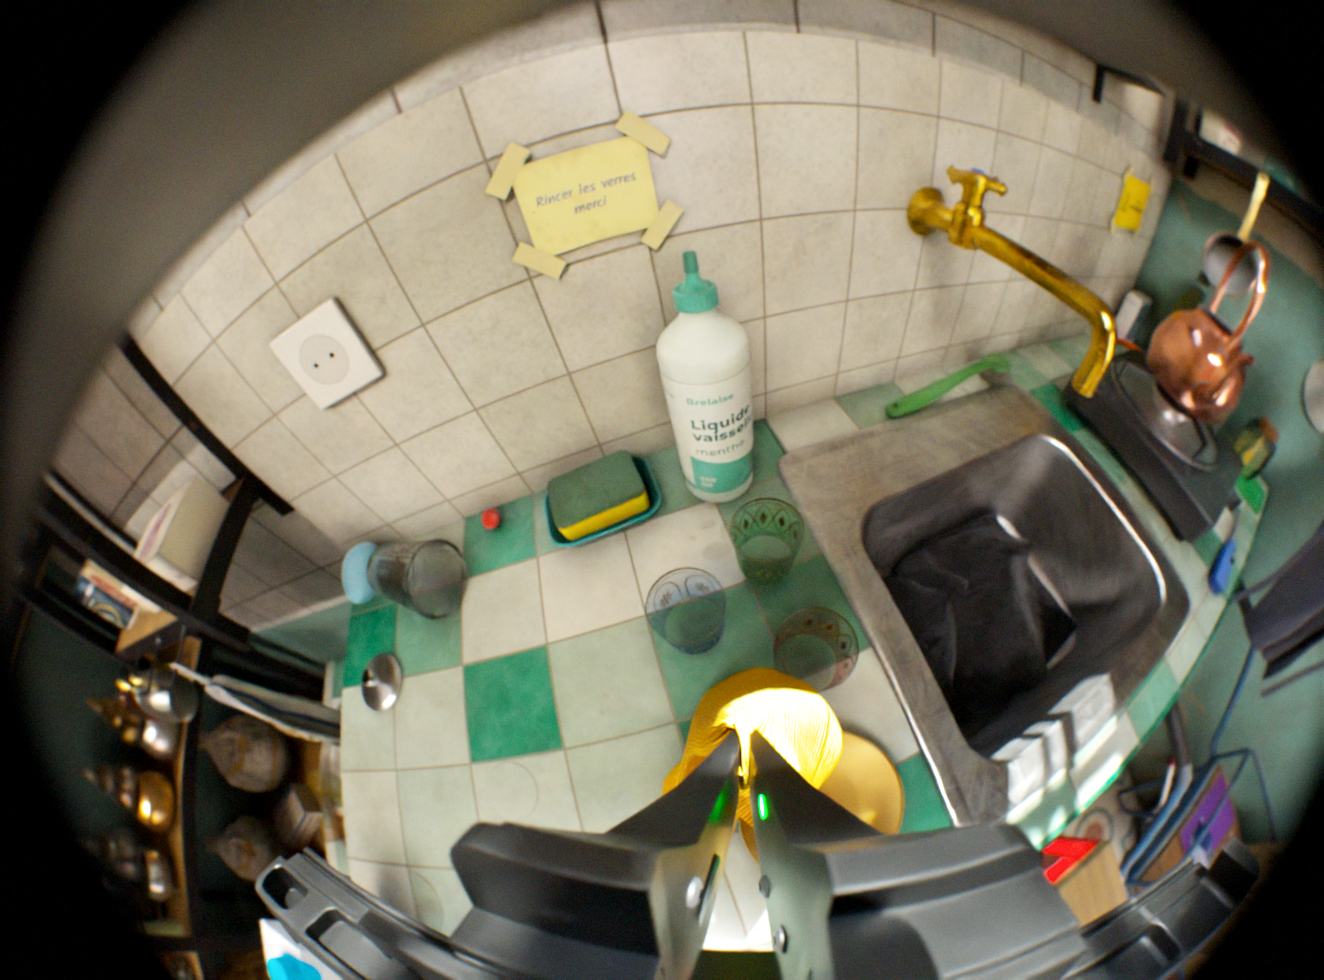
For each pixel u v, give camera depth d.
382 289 0.229
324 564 0.438
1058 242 0.338
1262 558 0.224
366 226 0.188
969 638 0.389
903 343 0.433
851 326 0.394
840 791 0.230
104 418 0.127
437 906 0.187
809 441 0.439
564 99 0.174
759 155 0.236
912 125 0.221
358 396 0.284
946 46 0.159
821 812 0.055
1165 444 0.265
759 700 0.124
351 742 0.285
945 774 0.215
